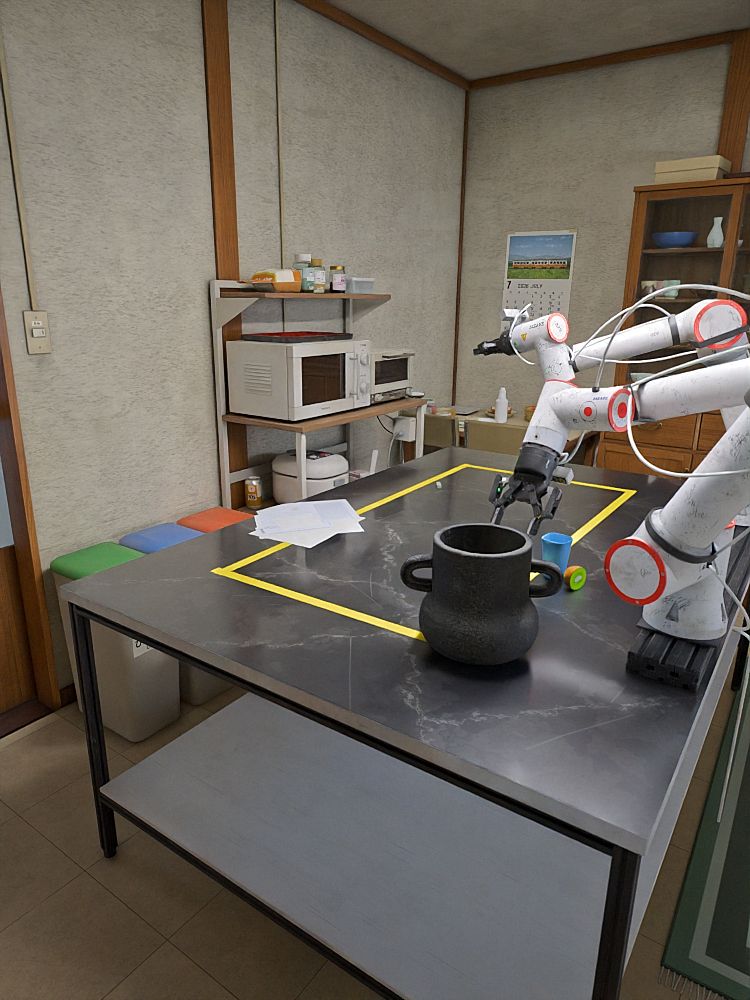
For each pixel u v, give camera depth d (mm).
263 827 1569
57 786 2017
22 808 1930
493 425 3294
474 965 1249
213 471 2807
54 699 2369
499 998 1191
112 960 1492
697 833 1853
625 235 3565
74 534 2335
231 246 2653
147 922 1583
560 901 1383
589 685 1168
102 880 1695
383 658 1250
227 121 2532
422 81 3512
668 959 1498
